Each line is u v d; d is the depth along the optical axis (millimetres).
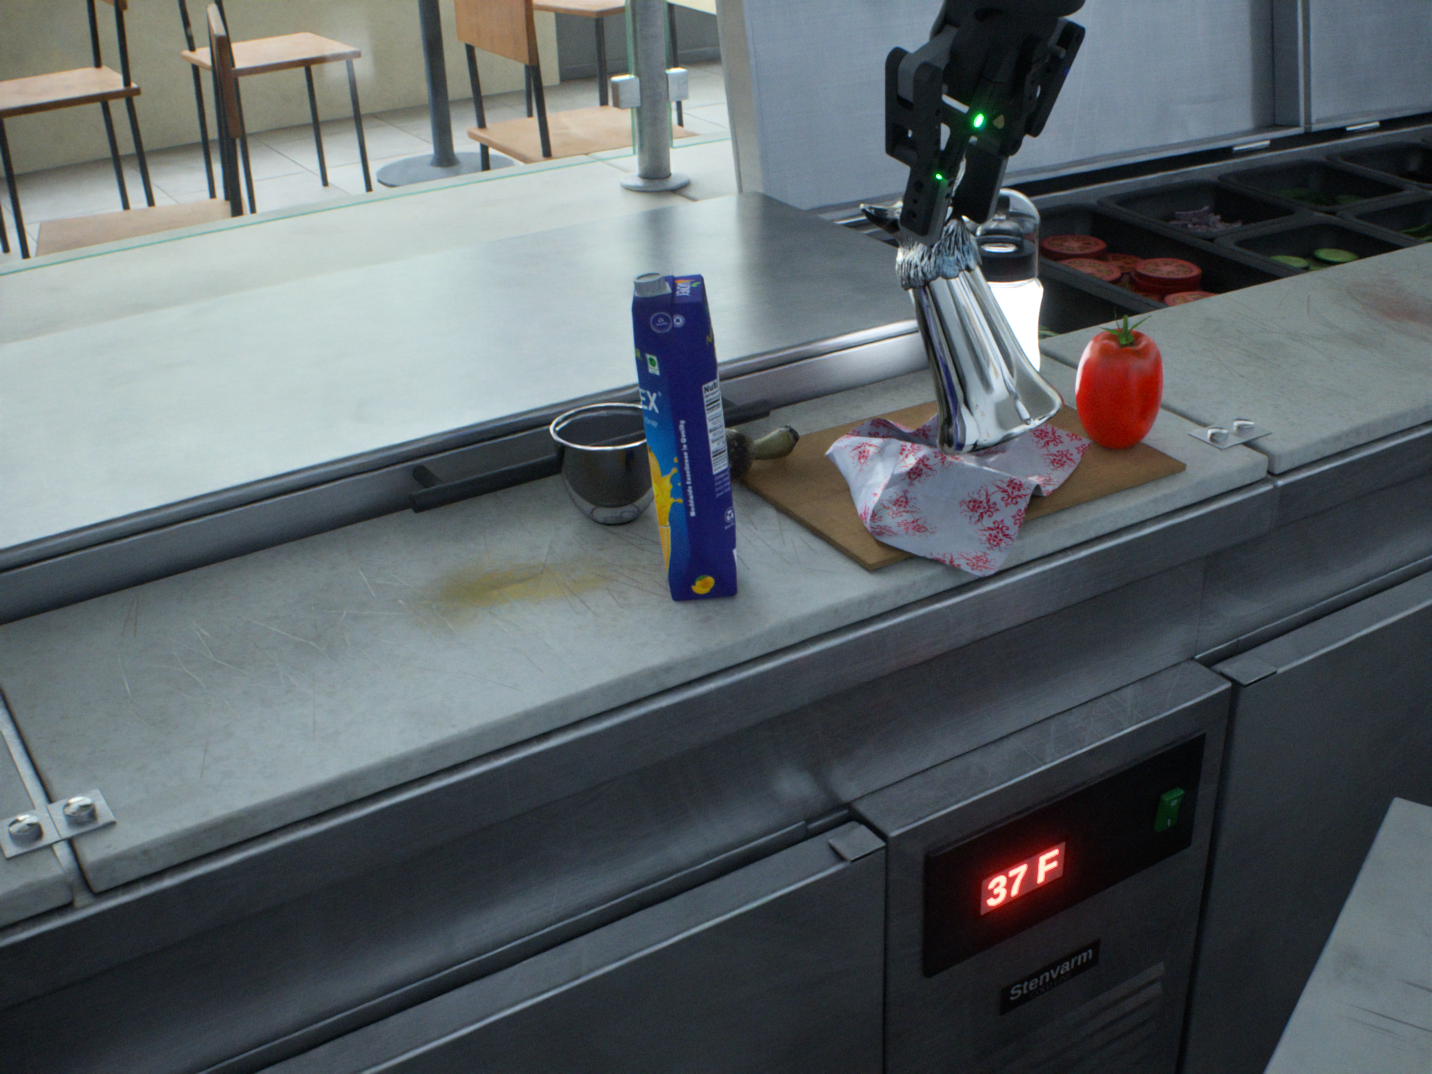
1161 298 1481
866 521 916
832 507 954
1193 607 1135
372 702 781
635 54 1506
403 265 1240
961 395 853
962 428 857
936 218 802
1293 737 1204
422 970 863
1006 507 931
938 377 859
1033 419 850
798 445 1029
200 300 1287
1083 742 1068
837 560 909
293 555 909
